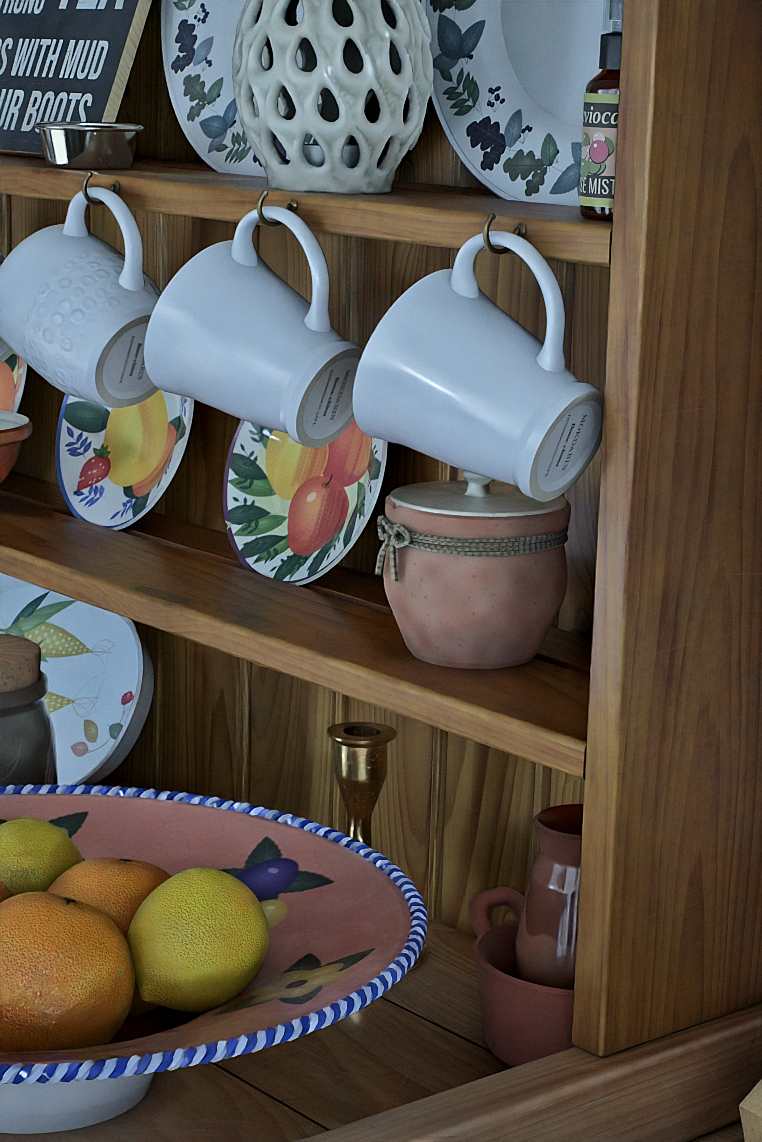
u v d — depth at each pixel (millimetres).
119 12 1543
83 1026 1133
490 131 1299
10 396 1781
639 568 1110
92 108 1540
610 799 1131
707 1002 1203
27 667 1526
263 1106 1221
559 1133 1126
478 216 1156
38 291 1376
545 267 1110
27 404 1801
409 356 1119
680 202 1082
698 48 1071
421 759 1483
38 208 1756
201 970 1157
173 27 1538
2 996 1125
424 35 1269
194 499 1643
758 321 1132
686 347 1102
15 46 1631
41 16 1615
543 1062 1152
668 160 1072
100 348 1356
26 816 1391
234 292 1254
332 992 1138
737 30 1085
